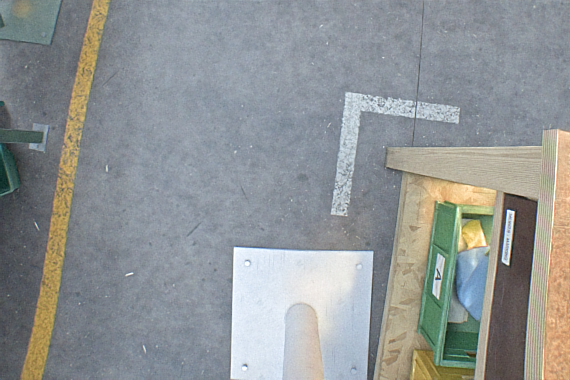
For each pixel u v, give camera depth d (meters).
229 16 1.320
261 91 1.279
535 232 0.409
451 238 0.825
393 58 1.299
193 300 1.170
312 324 1.027
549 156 0.372
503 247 0.467
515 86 1.286
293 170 1.240
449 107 1.273
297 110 1.270
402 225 0.982
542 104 1.276
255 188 1.230
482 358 0.466
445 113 1.269
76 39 1.307
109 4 1.327
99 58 1.296
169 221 1.211
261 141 1.254
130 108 1.268
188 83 1.283
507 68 1.296
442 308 0.795
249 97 1.276
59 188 1.223
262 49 1.302
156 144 1.250
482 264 0.938
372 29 1.314
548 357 0.329
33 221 1.203
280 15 1.321
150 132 1.256
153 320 1.157
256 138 1.255
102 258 1.187
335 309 1.157
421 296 0.951
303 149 1.250
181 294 1.172
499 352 0.432
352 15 1.322
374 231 1.209
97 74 1.286
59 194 1.219
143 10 1.323
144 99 1.273
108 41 1.305
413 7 1.328
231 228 1.209
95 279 1.176
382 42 1.307
